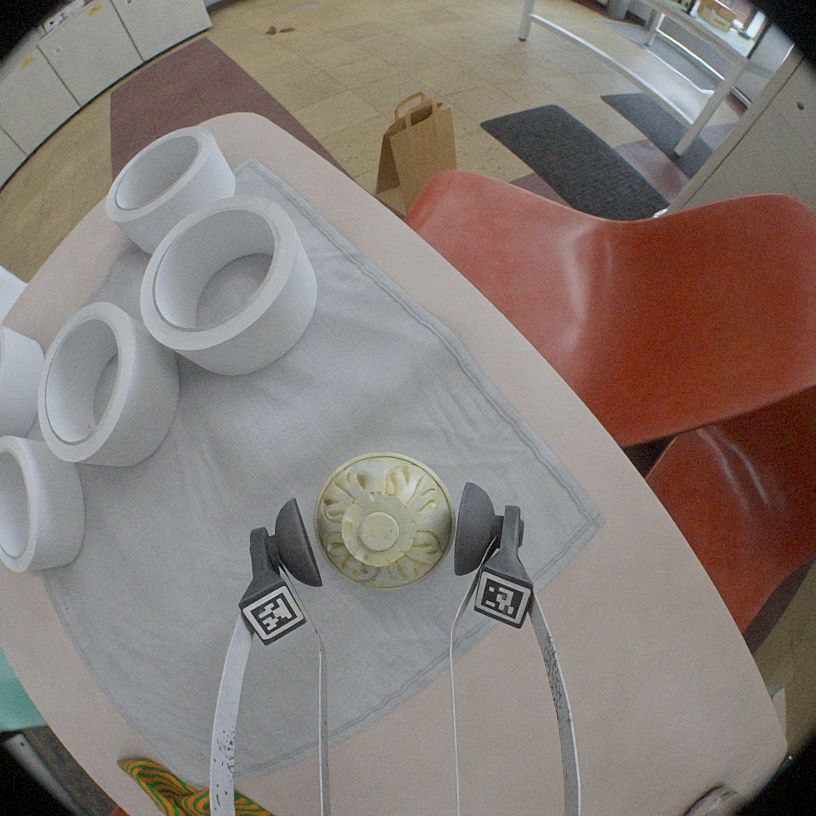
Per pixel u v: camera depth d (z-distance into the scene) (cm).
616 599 17.8
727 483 47.2
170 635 17.4
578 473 19.5
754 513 45.1
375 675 17.2
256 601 10.6
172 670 16.8
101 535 18.6
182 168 23.2
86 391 19.7
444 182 56.3
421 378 19.9
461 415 20.2
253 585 10.9
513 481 19.4
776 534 41.8
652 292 44.2
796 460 36.7
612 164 114.7
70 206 119.5
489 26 145.3
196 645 17.3
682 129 125.3
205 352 16.5
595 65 137.2
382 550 13.1
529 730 16.1
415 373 19.9
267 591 10.8
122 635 17.1
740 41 58.2
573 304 54.1
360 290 21.8
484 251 55.4
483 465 19.6
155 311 16.5
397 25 144.3
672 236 39.7
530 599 10.5
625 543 18.5
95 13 77.6
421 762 15.7
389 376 19.8
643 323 44.6
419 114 84.2
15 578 17.4
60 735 13.6
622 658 16.9
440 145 92.1
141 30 122.4
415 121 86.5
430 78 127.1
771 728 12.6
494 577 11.1
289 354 21.0
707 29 51.6
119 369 15.9
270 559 13.3
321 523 15.0
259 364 20.1
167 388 19.3
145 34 128.5
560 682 7.4
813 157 18.7
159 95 137.5
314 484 19.3
